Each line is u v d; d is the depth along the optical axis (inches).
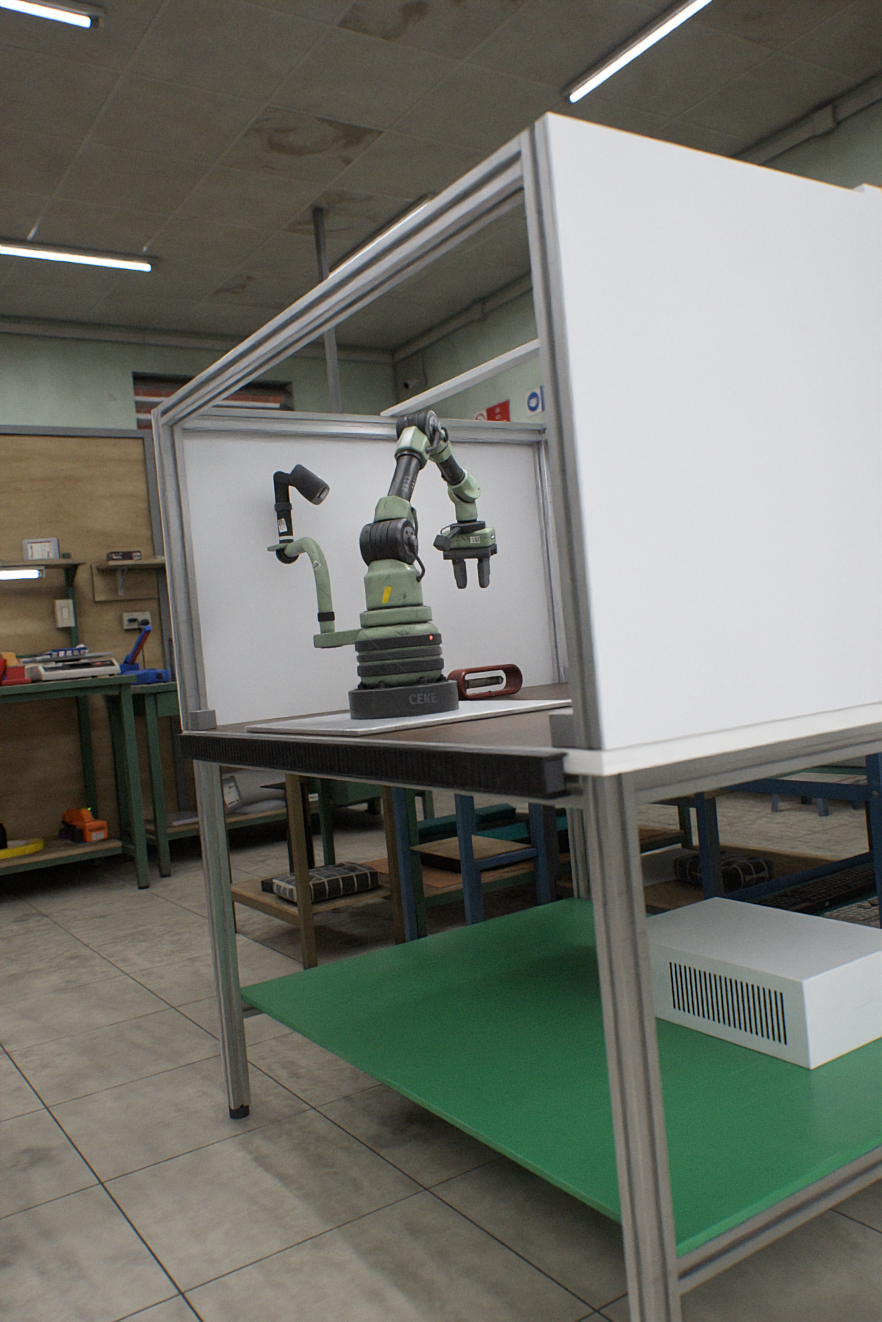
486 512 94.66
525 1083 57.85
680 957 63.60
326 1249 59.63
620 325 40.82
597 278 40.26
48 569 186.22
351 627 86.68
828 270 48.04
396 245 49.25
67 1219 65.62
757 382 45.06
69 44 153.80
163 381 291.62
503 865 130.44
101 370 276.61
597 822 41.20
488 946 84.44
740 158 210.70
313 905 115.76
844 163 191.63
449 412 303.08
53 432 187.08
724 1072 56.88
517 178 41.09
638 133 198.07
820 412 47.31
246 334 297.08
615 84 179.47
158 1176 70.11
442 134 191.37
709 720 42.64
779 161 203.14
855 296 49.06
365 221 226.82
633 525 40.77
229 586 81.01
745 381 44.64
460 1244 58.89
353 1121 75.62
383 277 50.55
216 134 183.79
